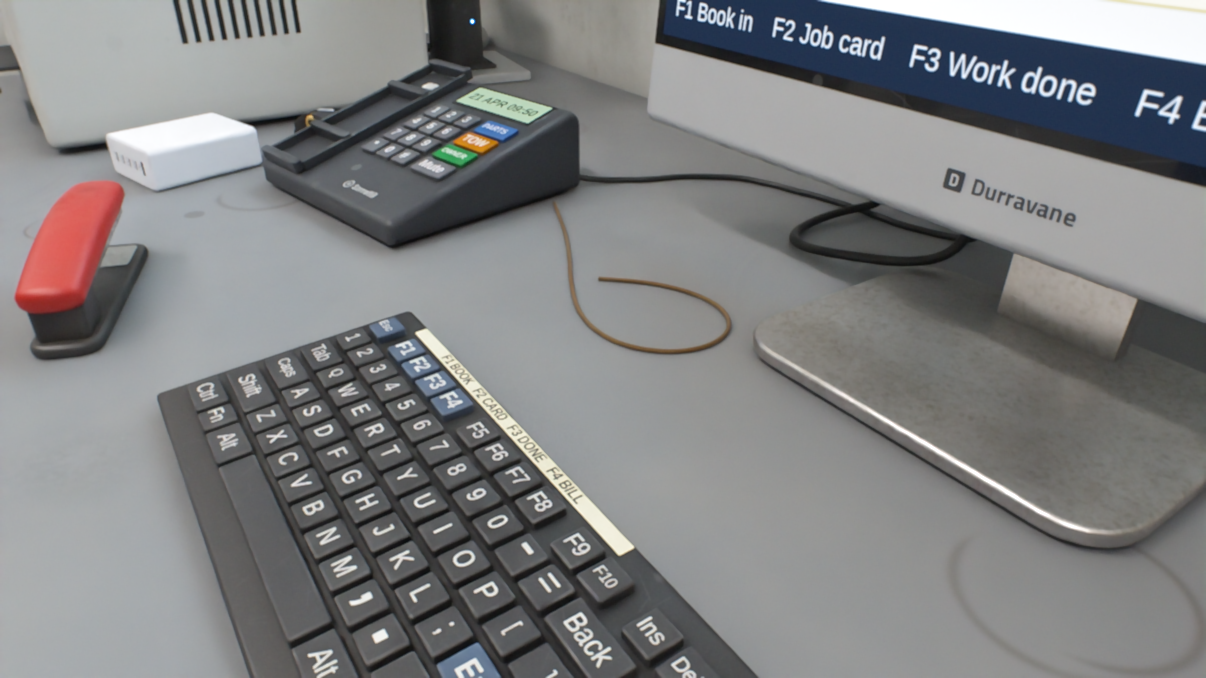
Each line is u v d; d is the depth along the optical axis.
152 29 0.775
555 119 0.669
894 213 0.677
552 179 0.684
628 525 0.355
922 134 0.410
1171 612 0.317
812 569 0.334
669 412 0.429
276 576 0.305
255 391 0.408
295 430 0.387
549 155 0.672
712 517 0.360
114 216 0.526
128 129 0.798
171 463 0.388
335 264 0.580
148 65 0.786
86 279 0.467
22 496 0.367
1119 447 0.387
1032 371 0.445
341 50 0.882
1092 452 0.384
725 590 0.324
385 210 0.603
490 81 1.046
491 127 0.667
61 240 0.481
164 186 0.700
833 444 0.407
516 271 0.573
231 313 0.516
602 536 0.320
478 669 0.267
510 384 0.450
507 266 0.580
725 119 0.519
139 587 0.322
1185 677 0.292
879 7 0.414
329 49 0.874
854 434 0.414
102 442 0.401
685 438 0.409
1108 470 0.372
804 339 0.472
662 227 0.645
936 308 0.507
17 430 0.409
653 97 0.570
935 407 0.414
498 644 0.275
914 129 0.413
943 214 0.410
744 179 0.737
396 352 0.432
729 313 0.524
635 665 0.267
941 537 0.351
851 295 0.521
